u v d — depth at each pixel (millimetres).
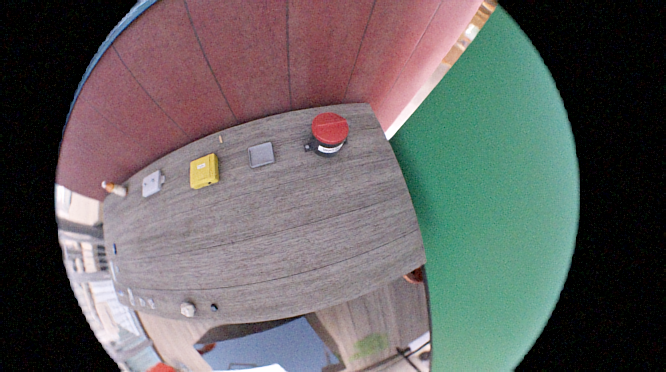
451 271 422
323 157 456
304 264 388
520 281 120
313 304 365
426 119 404
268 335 691
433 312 519
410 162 555
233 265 368
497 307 177
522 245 141
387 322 1125
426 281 588
